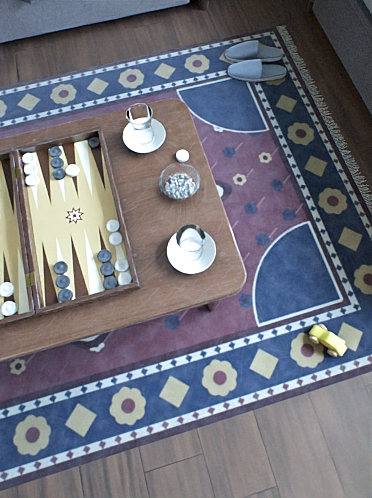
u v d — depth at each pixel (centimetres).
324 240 127.9
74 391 110.9
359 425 108.2
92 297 72.3
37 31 150.7
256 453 105.8
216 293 75.8
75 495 102.2
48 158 86.6
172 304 75.0
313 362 113.7
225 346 115.5
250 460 105.1
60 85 152.4
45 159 86.5
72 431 107.1
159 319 118.5
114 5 149.8
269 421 108.7
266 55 154.9
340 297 120.9
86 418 108.3
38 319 74.0
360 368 113.5
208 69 155.3
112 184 81.1
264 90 151.1
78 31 164.4
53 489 102.7
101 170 85.4
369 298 120.7
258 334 116.8
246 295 121.2
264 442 106.8
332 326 117.6
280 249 126.8
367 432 107.6
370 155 141.0
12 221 80.9
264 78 151.3
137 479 103.5
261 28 164.6
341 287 122.0
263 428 108.1
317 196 133.9
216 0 171.0
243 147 141.3
